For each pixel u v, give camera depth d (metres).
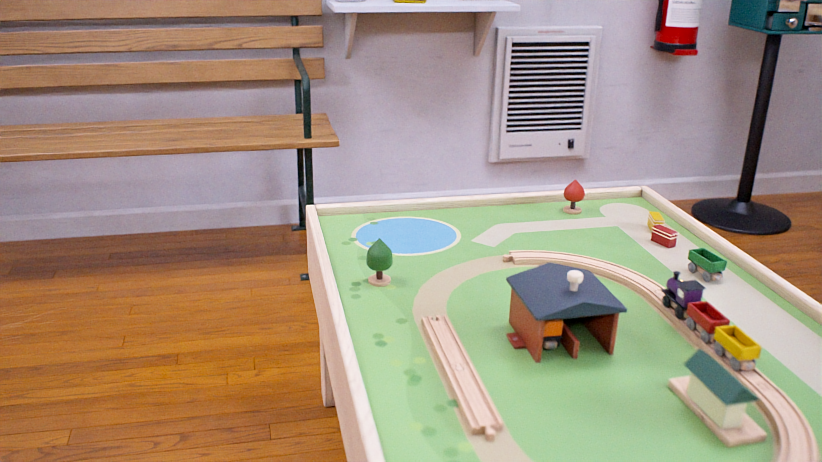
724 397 0.930
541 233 1.559
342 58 2.623
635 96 2.907
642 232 1.573
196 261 2.487
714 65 2.925
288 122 2.433
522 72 2.729
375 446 0.893
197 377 1.867
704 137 3.038
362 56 2.635
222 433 1.667
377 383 1.052
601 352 1.135
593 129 2.923
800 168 3.192
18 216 2.592
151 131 2.322
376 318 1.221
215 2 2.409
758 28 2.567
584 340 1.167
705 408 0.974
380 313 1.236
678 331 1.196
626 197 1.766
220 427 1.687
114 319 2.124
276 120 2.463
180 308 2.190
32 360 1.920
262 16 2.450
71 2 2.322
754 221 2.830
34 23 2.379
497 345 1.150
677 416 0.990
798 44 2.966
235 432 1.672
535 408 1.003
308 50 2.589
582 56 2.764
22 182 2.558
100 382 1.838
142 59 2.489
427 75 2.708
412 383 1.053
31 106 2.472
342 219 1.613
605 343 1.138
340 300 1.236
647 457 0.914
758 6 2.553
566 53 2.740
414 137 2.787
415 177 2.847
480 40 2.617
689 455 0.918
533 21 2.712
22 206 2.588
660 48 2.721
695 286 1.191
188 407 1.753
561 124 2.853
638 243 1.519
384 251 1.305
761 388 1.031
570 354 1.124
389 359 1.109
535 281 1.153
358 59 2.636
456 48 2.692
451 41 2.679
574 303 1.075
